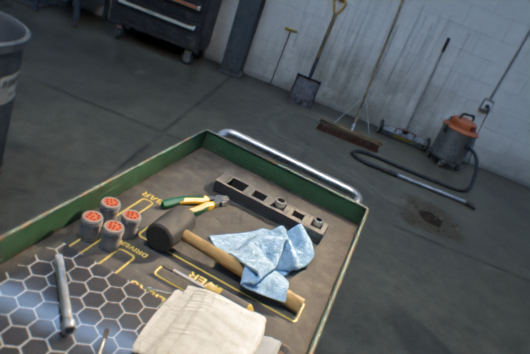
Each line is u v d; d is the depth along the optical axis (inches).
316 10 184.89
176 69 174.31
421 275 106.86
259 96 179.73
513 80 181.46
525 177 195.08
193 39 176.60
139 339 25.89
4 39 77.64
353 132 167.07
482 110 186.58
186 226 33.71
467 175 181.76
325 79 194.71
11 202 82.06
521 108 184.88
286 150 143.13
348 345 79.51
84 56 154.27
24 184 87.47
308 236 38.79
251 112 161.57
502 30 175.46
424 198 147.04
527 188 193.67
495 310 104.59
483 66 181.51
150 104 138.65
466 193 163.85
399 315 91.36
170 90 153.84
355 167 150.04
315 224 40.75
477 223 144.00
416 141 187.22
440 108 190.64
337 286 32.88
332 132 169.98
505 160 193.89
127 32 194.18
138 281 29.90
